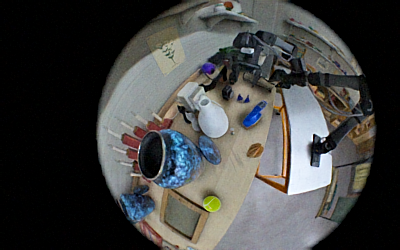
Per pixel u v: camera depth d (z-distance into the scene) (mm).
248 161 327
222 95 425
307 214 667
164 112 404
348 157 972
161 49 181
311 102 473
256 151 195
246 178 300
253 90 482
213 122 263
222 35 492
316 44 493
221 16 207
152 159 158
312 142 352
